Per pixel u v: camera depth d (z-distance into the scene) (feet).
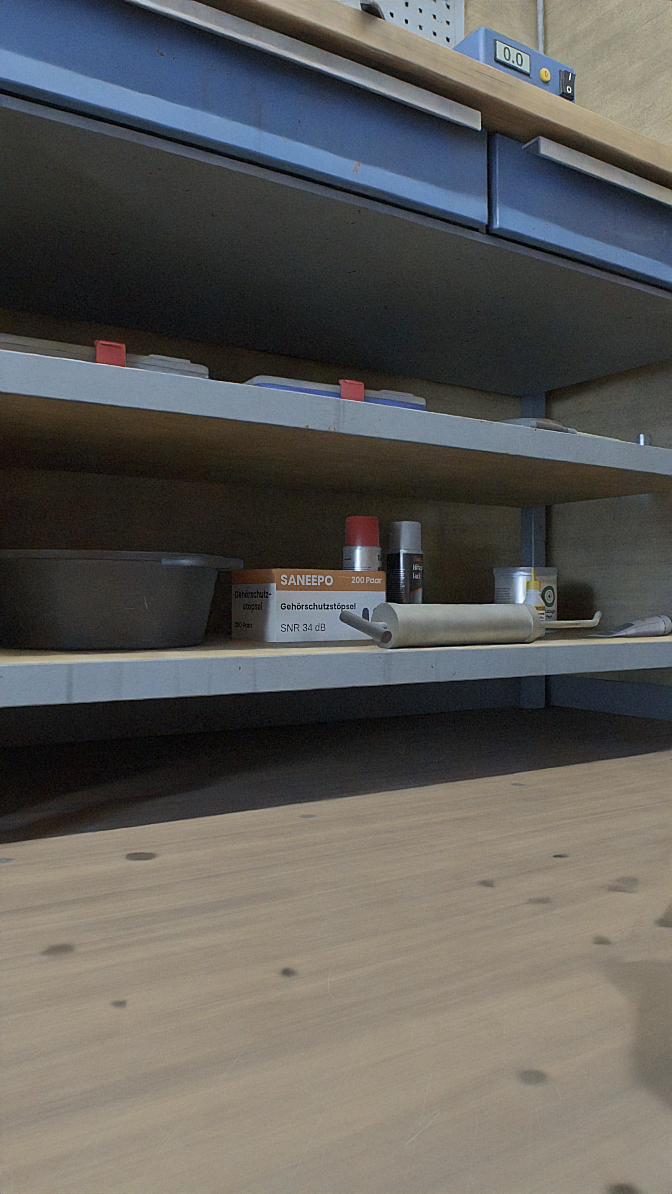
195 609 3.636
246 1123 1.305
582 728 5.438
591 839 2.898
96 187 3.178
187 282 4.157
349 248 3.749
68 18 2.672
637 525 6.031
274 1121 1.311
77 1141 1.254
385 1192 1.149
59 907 2.235
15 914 2.180
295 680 3.198
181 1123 1.303
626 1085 1.407
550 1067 1.467
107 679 2.824
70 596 3.312
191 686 2.980
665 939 2.029
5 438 3.726
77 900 2.290
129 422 3.395
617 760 4.342
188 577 3.543
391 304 4.468
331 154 3.193
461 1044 1.547
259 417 3.114
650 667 4.267
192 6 2.775
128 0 2.667
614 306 4.464
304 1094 1.386
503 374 5.847
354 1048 1.534
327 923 2.140
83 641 3.354
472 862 2.646
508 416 6.601
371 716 5.904
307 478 4.963
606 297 4.332
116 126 2.826
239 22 2.865
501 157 3.644
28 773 3.965
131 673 2.867
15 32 2.587
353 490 5.500
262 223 3.497
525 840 2.889
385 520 5.994
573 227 3.877
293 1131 1.286
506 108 3.474
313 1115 1.328
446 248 3.743
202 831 2.993
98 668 2.808
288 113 3.095
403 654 3.460
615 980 1.809
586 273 4.018
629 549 6.088
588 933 2.071
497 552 6.545
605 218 3.991
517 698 6.622
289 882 2.454
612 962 1.901
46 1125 1.292
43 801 3.416
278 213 3.405
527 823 3.112
